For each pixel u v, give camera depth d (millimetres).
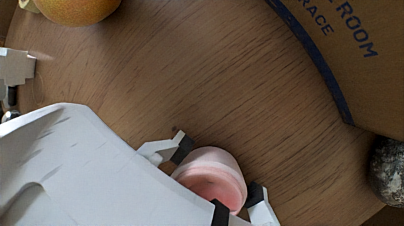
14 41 165
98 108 139
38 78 157
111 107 135
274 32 101
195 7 107
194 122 124
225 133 121
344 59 62
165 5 110
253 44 106
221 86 115
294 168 116
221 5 104
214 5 104
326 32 63
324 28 62
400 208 96
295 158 115
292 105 108
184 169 92
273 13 98
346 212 113
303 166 115
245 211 132
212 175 82
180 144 91
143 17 115
